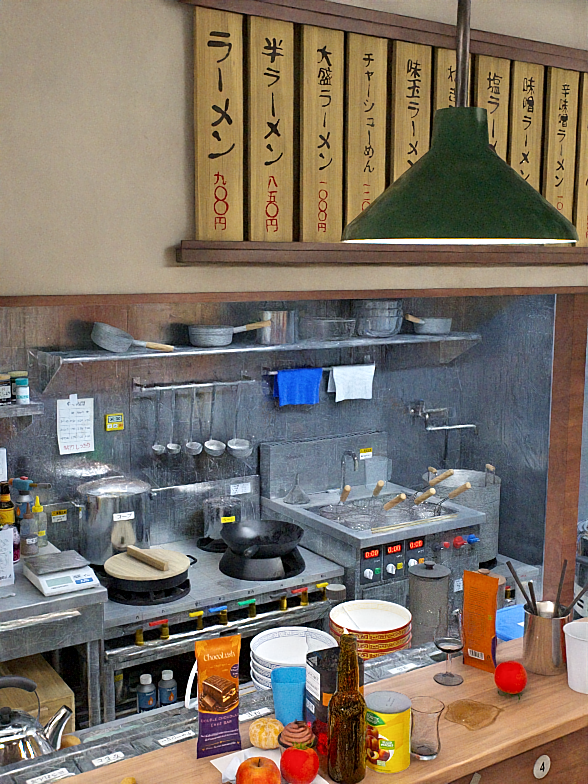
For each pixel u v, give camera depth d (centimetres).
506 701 165.6
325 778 140.7
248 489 402.0
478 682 173.1
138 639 306.4
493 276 168.8
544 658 175.3
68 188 123.7
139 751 165.5
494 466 453.2
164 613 313.1
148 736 170.6
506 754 151.0
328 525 362.7
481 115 96.4
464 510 384.8
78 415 358.4
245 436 401.6
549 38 169.0
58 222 123.5
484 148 96.3
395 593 360.1
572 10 171.3
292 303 406.2
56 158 122.3
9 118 118.3
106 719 310.5
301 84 140.1
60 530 357.1
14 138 119.0
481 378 456.3
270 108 136.9
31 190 121.0
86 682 346.3
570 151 173.2
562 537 188.3
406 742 142.8
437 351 456.6
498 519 423.4
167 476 383.1
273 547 338.6
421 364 451.9
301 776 136.1
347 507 397.7
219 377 390.8
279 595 336.2
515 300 433.1
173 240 133.0
